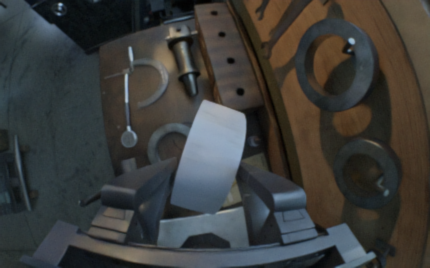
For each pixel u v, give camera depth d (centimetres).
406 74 11.8
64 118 121.3
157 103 52.9
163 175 10.4
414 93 11.4
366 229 22.0
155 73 53.4
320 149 35.0
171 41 46.6
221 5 45.2
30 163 109.0
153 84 53.1
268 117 49.2
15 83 107.2
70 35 91.2
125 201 6.2
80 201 24.9
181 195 12.1
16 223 96.3
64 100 122.0
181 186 11.7
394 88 14.1
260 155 56.9
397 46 11.7
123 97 51.2
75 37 96.8
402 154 14.7
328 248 5.3
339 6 17.3
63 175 117.6
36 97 114.3
